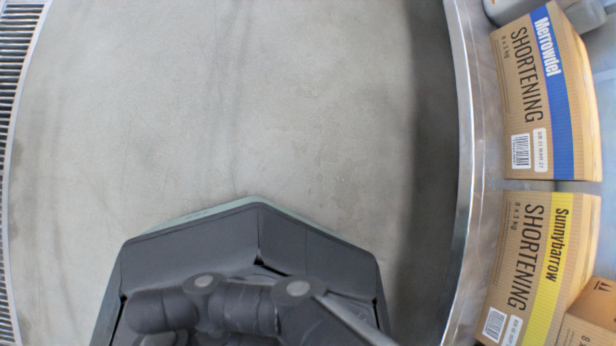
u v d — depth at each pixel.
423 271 0.598
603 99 0.350
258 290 0.059
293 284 0.061
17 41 0.297
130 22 0.386
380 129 0.559
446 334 0.312
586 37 0.371
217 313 0.054
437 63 0.638
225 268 0.213
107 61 0.373
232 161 0.457
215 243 0.239
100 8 0.358
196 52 0.436
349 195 0.529
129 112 0.393
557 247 0.235
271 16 0.485
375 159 0.552
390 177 0.564
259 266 0.219
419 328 0.600
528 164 0.309
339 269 0.274
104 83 0.372
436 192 0.613
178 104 0.425
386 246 0.558
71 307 0.326
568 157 0.235
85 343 0.326
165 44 0.414
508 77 0.342
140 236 0.250
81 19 0.344
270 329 0.052
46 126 0.326
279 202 0.483
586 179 0.217
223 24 0.452
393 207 0.565
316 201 0.506
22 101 0.302
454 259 0.338
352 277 0.275
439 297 0.624
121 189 0.385
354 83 0.542
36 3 0.299
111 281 0.212
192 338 0.059
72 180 0.348
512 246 0.317
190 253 0.228
